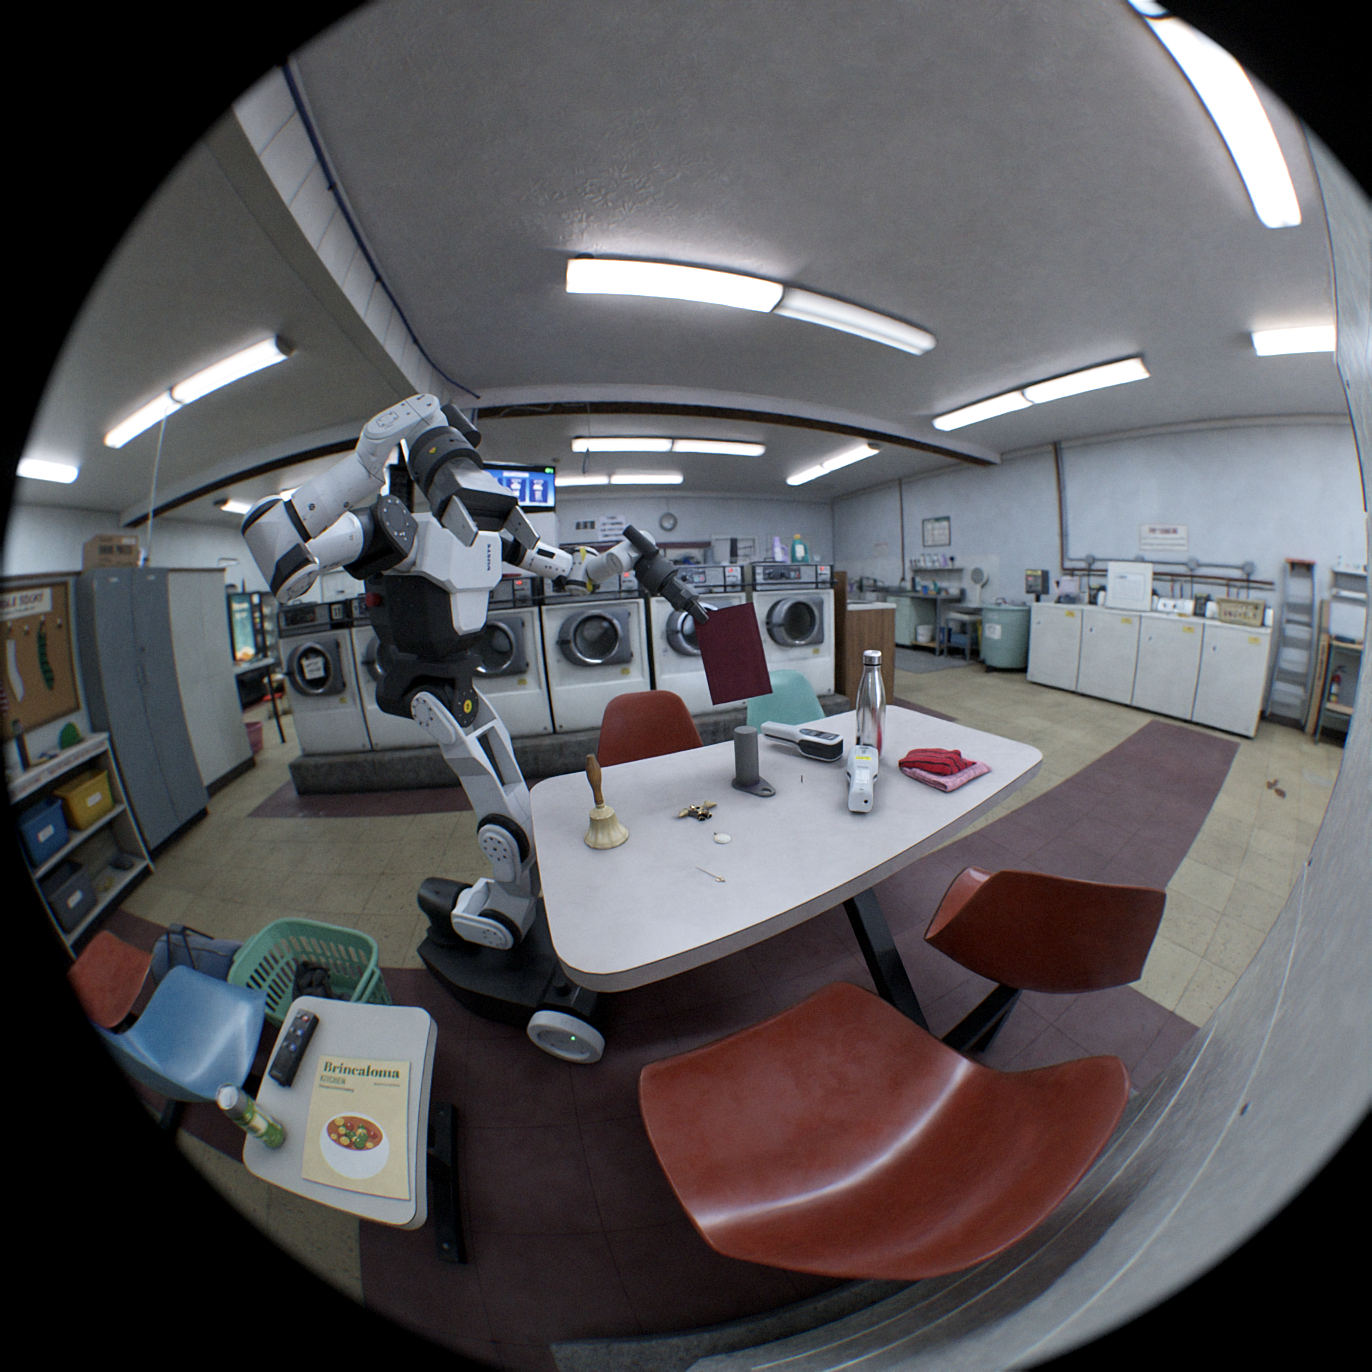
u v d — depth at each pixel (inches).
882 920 28.85
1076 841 60.55
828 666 131.22
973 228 48.95
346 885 45.90
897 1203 7.72
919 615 261.51
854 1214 7.88
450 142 19.45
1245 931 25.56
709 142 33.66
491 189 33.02
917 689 171.54
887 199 45.81
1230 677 84.91
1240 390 62.62
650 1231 11.54
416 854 60.05
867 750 35.76
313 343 50.44
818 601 125.17
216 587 61.92
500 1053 27.50
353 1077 9.70
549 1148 18.02
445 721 30.43
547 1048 28.31
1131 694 123.24
